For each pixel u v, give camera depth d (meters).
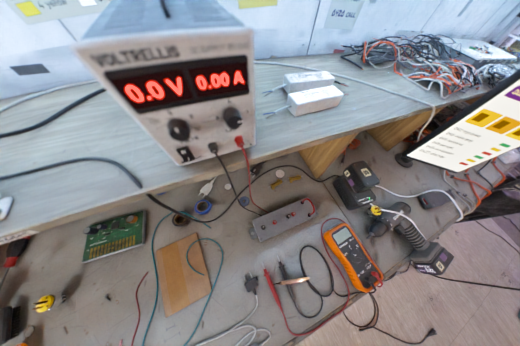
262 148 0.240
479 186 0.607
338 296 0.377
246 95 0.152
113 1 0.141
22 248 0.358
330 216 0.492
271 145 0.245
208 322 0.332
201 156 0.204
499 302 1.014
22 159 0.195
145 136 0.235
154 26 0.102
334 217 0.491
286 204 0.502
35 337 0.282
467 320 0.951
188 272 0.377
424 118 0.507
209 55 0.110
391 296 1.014
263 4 0.318
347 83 0.384
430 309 0.981
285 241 0.440
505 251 1.233
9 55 0.222
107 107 0.266
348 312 0.953
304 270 0.404
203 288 0.362
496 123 0.338
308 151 0.550
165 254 0.394
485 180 0.637
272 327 0.336
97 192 0.180
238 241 0.430
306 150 0.561
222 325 0.331
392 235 0.473
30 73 0.253
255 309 0.347
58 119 0.241
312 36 0.419
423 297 1.019
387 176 0.600
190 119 0.149
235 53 0.115
